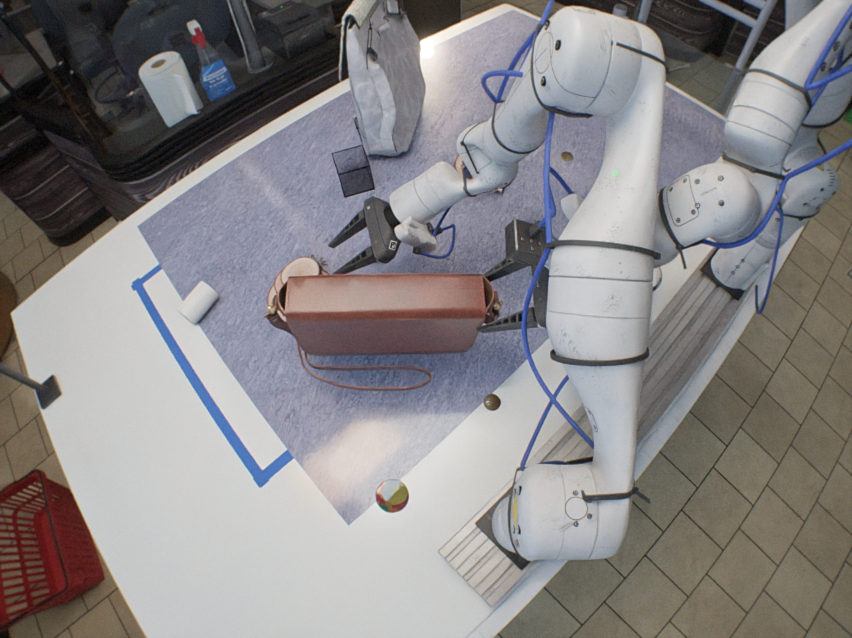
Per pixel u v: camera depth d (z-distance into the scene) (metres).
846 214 1.983
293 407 0.811
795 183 0.596
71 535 1.378
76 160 1.594
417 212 0.716
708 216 0.373
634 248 0.340
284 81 1.308
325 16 1.490
